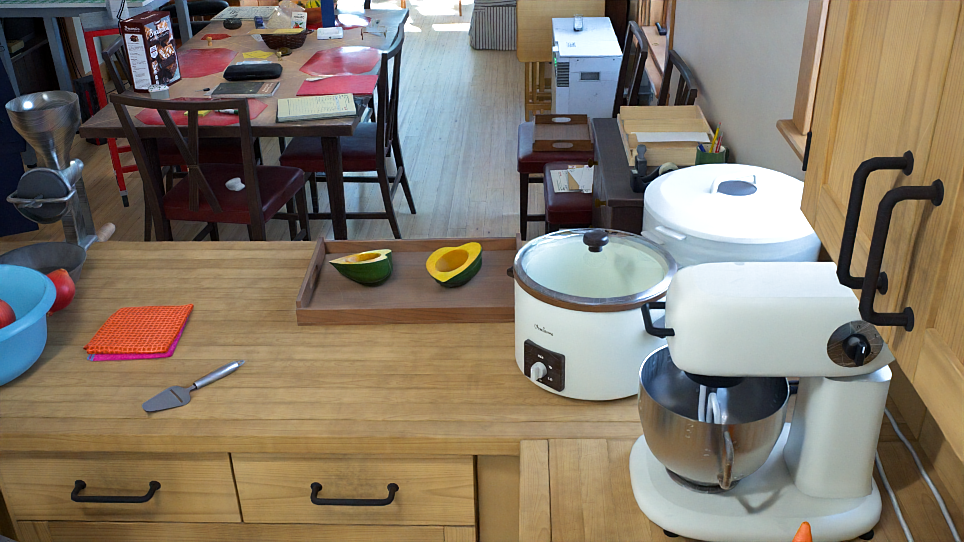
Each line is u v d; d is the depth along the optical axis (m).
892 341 0.769
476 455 1.571
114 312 1.838
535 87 5.383
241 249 2.073
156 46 3.645
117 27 4.182
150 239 4.150
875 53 0.823
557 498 1.335
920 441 1.416
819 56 1.943
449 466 1.522
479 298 1.838
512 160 4.974
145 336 1.718
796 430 1.302
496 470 1.550
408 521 1.583
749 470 1.232
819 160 0.957
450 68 6.574
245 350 1.703
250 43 4.345
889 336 0.780
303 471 1.541
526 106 5.421
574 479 1.370
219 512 1.592
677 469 1.247
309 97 3.515
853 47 0.878
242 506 1.583
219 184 3.580
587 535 1.269
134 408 1.553
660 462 1.279
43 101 2.020
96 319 1.816
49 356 1.701
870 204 0.836
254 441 1.487
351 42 4.316
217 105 3.118
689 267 1.222
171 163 3.966
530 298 1.490
